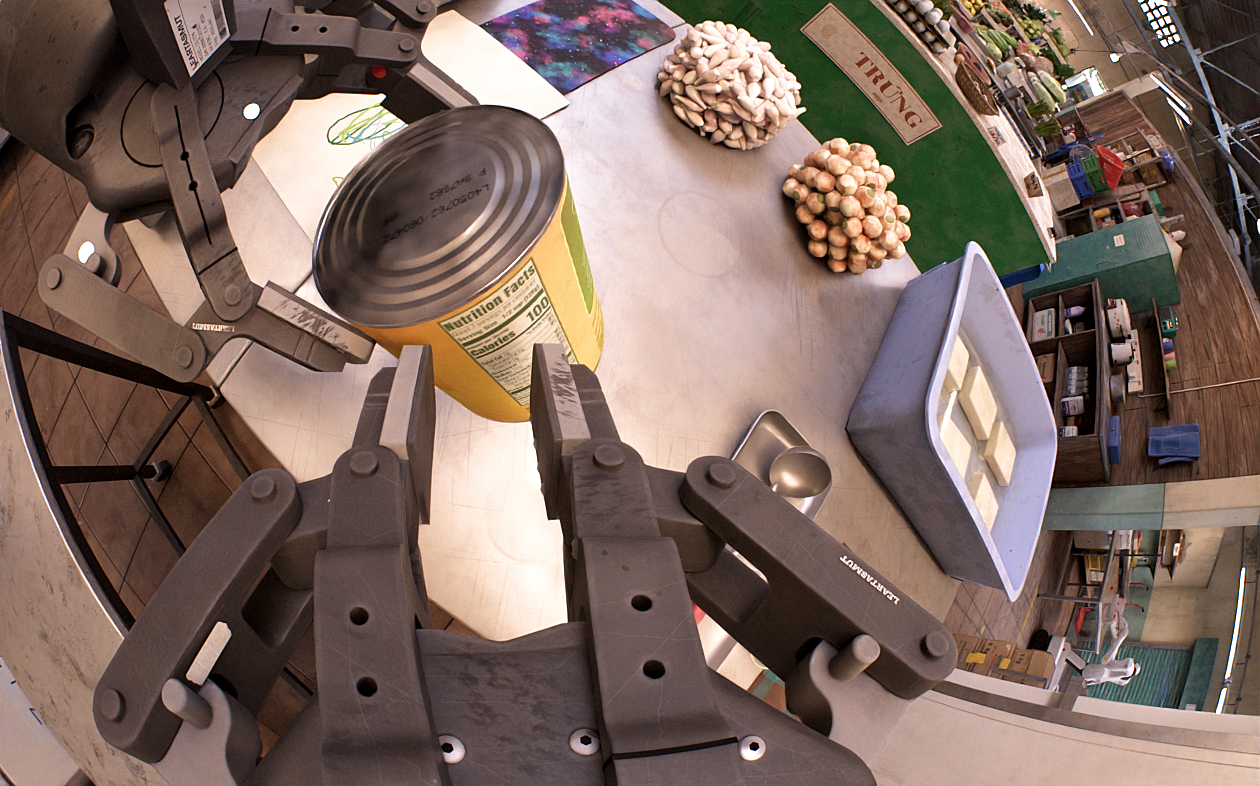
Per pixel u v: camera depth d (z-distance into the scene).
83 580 0.160
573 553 0.064
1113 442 1.544
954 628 1.960
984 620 2.129
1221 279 0.957
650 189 0.432
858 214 0.415
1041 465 0.541
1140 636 2.455
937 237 1.643
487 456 0.353
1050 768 0.519
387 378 0.095
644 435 0.403
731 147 0.469
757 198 0.483
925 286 0.512
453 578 0.332
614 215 0.414
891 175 0.461
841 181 0.411
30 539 0.121
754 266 0.468
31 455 0.139
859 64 1.248
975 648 1.447
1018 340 0.497
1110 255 1.888
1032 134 1.711
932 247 1.703
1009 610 2.316
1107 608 2.147
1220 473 0.771
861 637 0.055
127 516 0.709
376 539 0.057
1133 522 1.329
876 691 0.054
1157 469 1.269
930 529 0.502
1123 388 1.692
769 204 0.489
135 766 0.126
